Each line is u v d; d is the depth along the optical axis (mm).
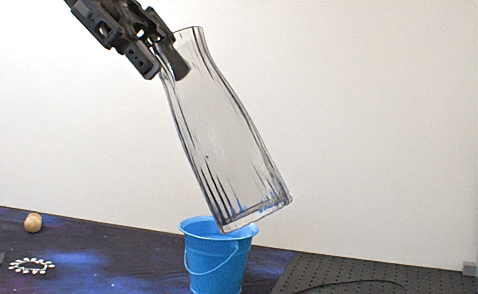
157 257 1403
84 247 1434
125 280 1255
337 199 1464
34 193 1690
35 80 1635
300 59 1437
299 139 1466
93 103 1598
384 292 1267
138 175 1594
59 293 1163
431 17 1343
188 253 1198
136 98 1563
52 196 1675
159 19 707
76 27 1579
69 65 1600
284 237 1513
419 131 1388
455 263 1410
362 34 1390
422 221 1417
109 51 1563
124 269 1315
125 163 1599
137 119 1571
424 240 1422
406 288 1293
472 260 1398
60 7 1583
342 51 1408
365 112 1415
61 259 1345
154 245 1484
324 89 1433
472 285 1319
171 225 1590
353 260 1457
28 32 1620
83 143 1623
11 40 1638
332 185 1462
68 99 1616
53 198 1675
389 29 1372
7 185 1712
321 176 1466
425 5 1342
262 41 1454
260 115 1483
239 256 1181
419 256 1431
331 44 1412
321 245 1491
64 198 1666
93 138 1613
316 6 1408
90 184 1636
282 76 1454
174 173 1566
